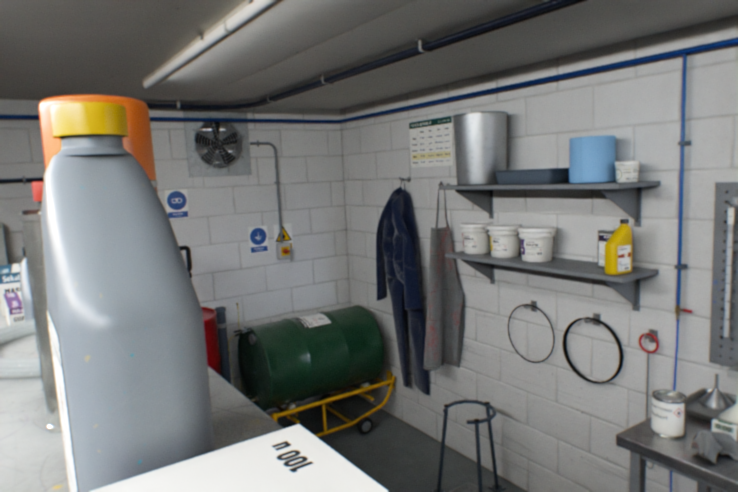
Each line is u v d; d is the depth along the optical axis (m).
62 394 0.258
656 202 2.372
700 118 2.191
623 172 2.307
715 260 2.178
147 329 0.234
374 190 4.135
